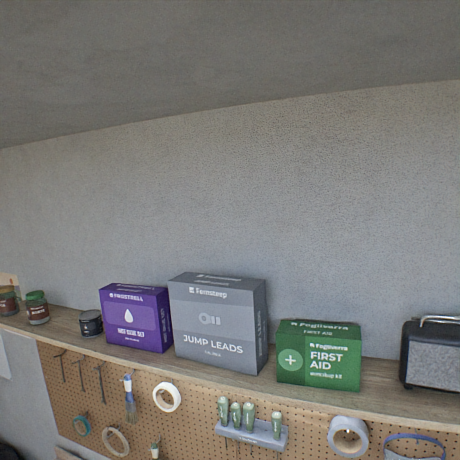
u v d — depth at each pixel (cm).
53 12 31.9
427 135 71.1
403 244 77.3
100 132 110.0
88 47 42.3
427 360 65.5
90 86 60.3
